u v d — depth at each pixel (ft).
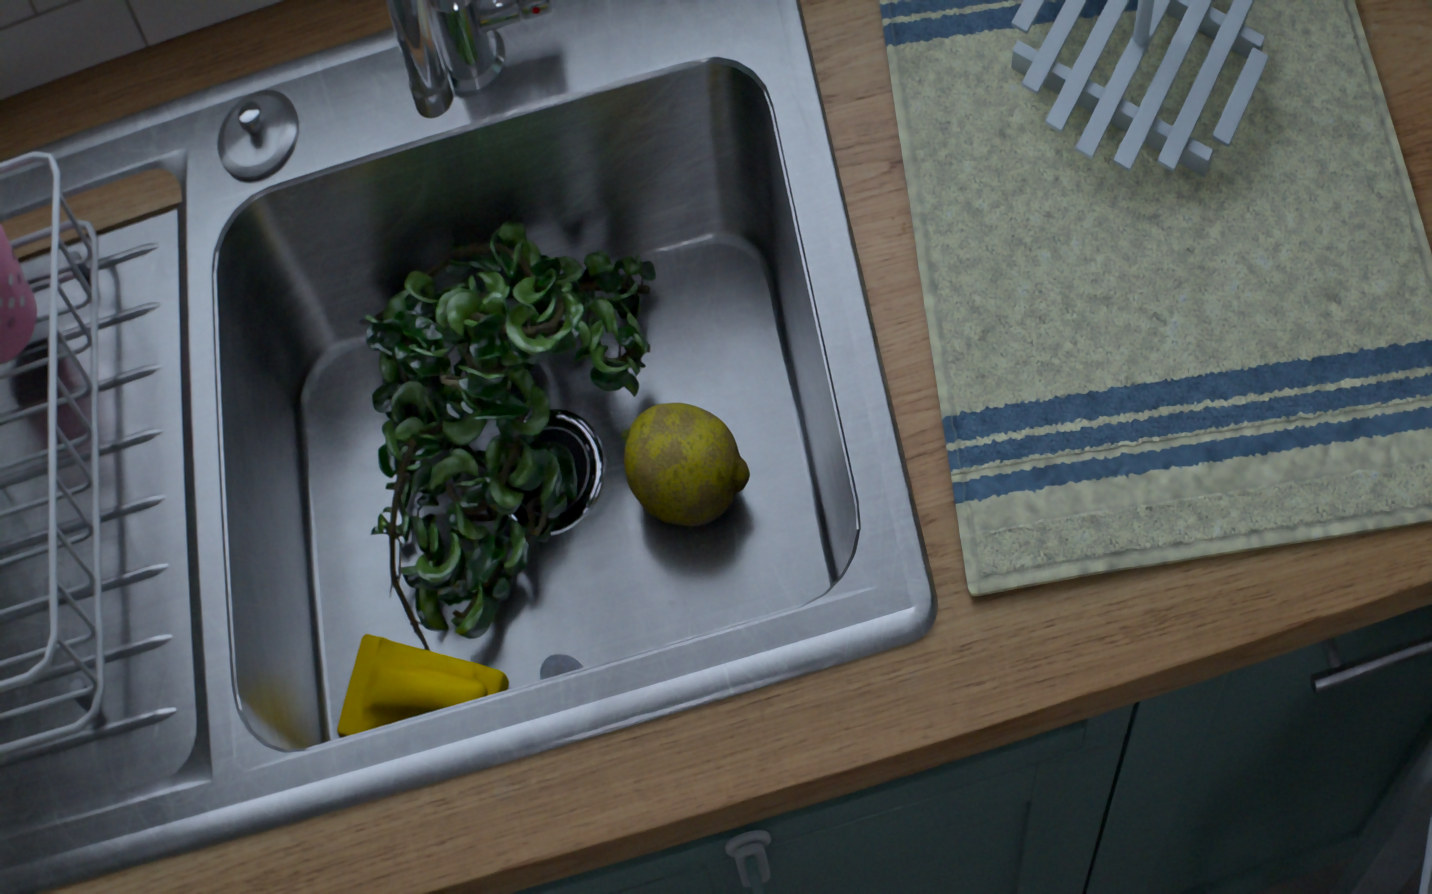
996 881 4.908
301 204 4.043
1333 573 3.656
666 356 4.462
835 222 3.947
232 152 3.980
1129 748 4.233
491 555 4.135
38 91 4.093
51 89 4.096
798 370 4.331
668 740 3.483
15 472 3.683
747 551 4.259
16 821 3.370
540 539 4.248
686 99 4.205
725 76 4.165
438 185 4.151
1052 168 4.015
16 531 3.631
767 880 4.081
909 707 3.523
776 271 4.475
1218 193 4.001
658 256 4.576
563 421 4.380
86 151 4.010
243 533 3.746
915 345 3.844
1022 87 4.100
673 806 3.431
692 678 3.524
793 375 4.432
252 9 4.184
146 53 4.138
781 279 4.391
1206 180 4.010
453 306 3.994
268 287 4.152
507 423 4.119
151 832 3.355
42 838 3.339
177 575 3.603
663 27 4.162
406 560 4.226
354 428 4.364
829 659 3.547
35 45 3.994
